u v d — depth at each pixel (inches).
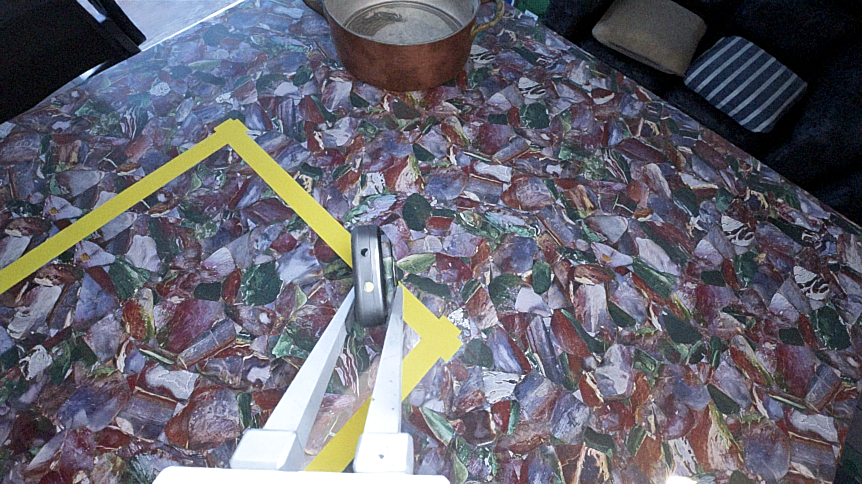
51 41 33.33
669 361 16.38
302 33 24.08
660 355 16.47
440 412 14.90
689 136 22.36
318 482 3.17
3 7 30.29
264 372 15.11
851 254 19.46
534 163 20.67
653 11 47.33
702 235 19.35
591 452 14.61
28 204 17.62
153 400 14.39
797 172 42.56
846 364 16.82
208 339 15.52
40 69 33.73
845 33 44.95
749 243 19.33
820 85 43.09
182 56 22.52
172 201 18.20
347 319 6.22
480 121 21.75
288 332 15.86
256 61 22.71
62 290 15.98
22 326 15.22
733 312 17.58
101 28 35.34
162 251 17.05
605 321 16.99
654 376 16.05
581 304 17.27
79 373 14.62
